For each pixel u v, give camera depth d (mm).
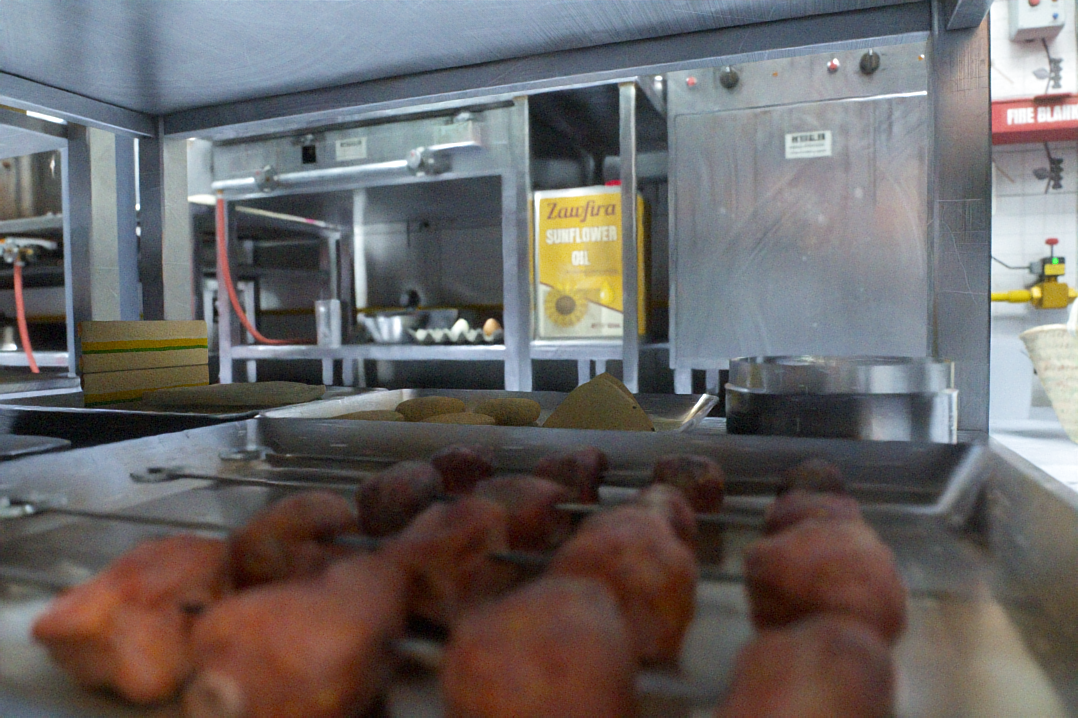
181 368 704
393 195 1982
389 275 2648
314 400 652
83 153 858
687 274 1601
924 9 544
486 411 574
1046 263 1866
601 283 1643
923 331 1442
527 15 565
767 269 1542
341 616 145
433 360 2602
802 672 112
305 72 684
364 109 734
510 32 598
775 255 1535
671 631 176
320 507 227
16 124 813
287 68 672
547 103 1788
